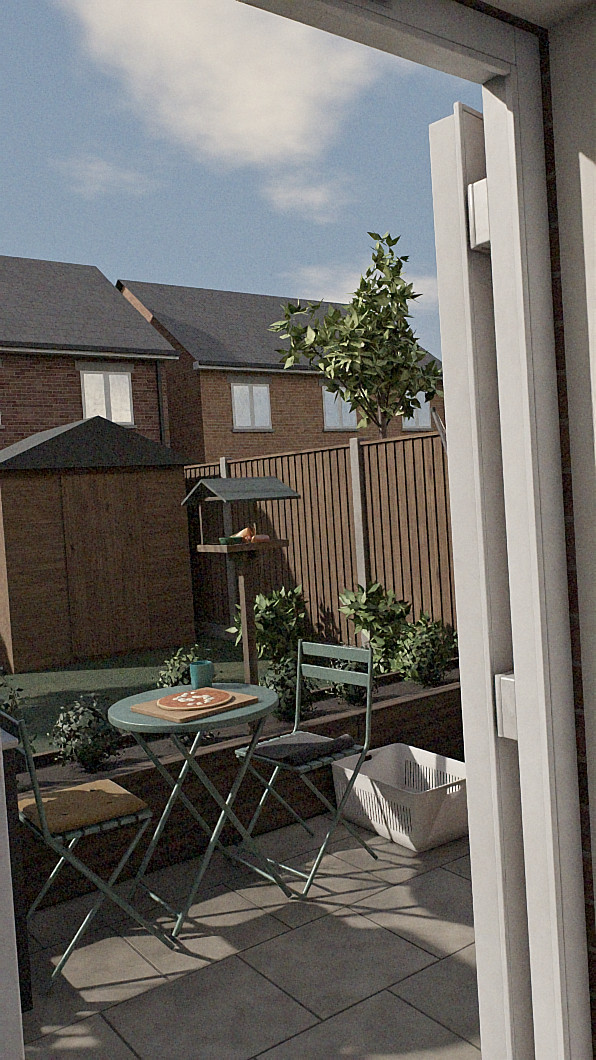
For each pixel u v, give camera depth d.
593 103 1.227
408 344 9.736
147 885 3.167
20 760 2.485
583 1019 1.322
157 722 2.753
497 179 1.301
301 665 3.520
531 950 1.350
